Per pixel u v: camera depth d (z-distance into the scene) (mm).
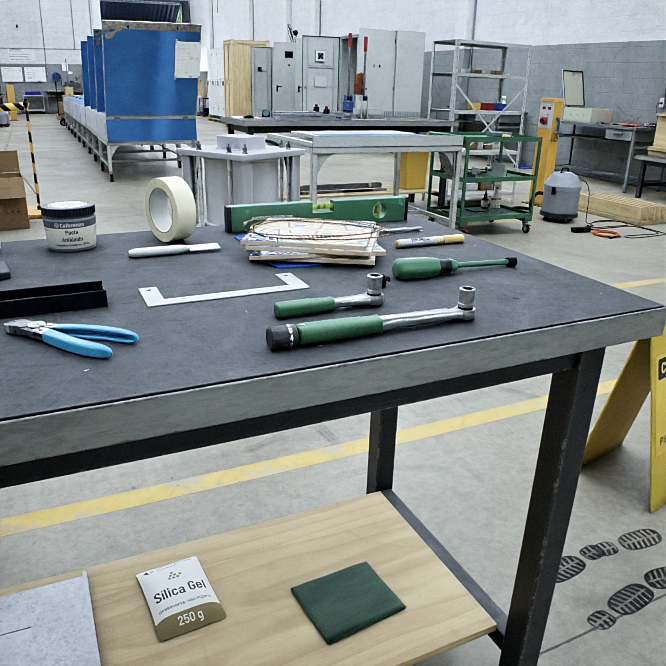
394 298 846
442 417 2294
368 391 674
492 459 2038
